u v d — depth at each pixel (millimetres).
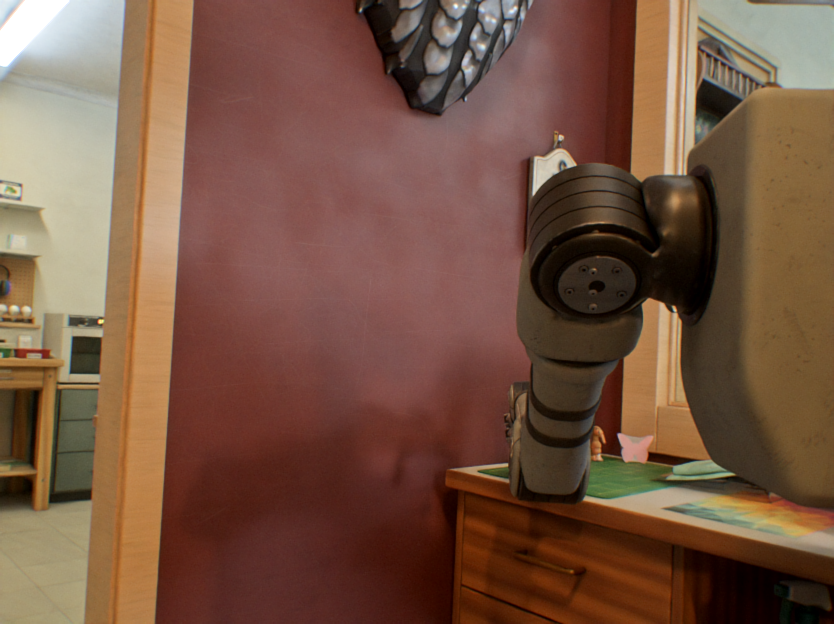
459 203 1554
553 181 595
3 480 4649
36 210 4749
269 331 1259
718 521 1123
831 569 941
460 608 1463
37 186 4784
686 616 1125
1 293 4570
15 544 3538
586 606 1244
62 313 4478
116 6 3644
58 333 4512
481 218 1598
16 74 4668
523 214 1688
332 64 1343
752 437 482
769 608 1313
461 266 1558
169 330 1127
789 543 1008
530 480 789
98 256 5034
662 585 1143
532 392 709
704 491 1370
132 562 1091
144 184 1103
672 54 1769
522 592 1349
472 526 1453
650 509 1187
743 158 485
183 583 1159
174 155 1132
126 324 1102
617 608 1200
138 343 1096
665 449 1702
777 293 468
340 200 1355
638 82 1816
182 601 1158
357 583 1381
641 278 555
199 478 1176
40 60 4436
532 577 1334
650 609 1156
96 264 5026
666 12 1770
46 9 3472
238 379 1221
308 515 1310
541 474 774
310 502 1313
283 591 1277
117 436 1100
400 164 1448
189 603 1165
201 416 1178
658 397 1730
